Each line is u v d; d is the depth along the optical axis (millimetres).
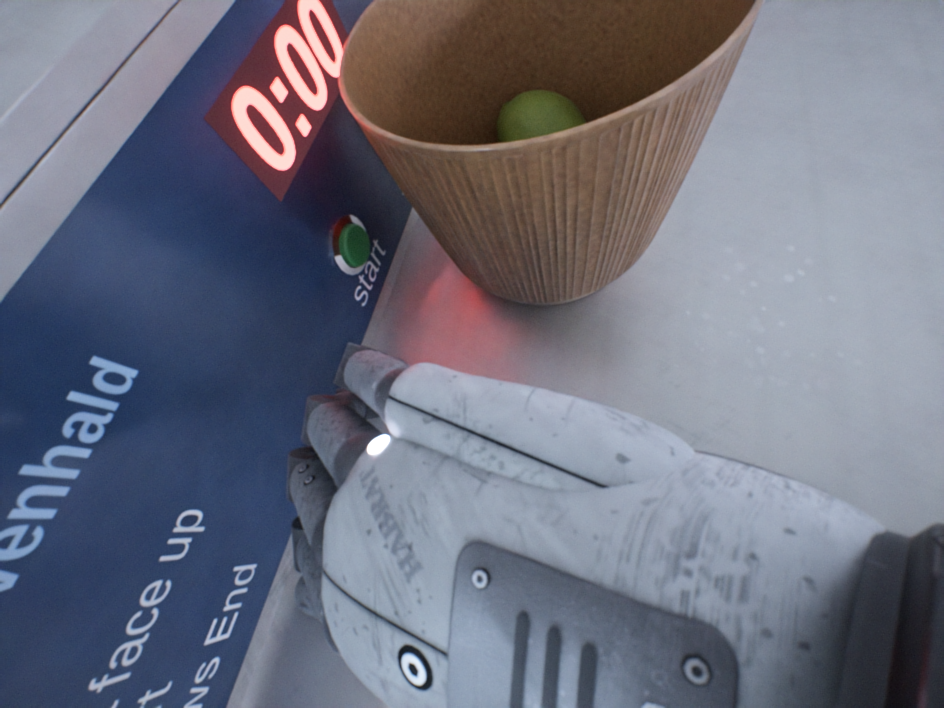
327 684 225
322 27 225
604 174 150
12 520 127
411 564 69
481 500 67
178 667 188
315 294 247
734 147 309
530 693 56
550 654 55
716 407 234
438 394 79
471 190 160
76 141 130
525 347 282
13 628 130
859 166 275
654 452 62
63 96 126
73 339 136
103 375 145
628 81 255
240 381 202
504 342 288
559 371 268
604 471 62
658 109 132
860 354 227
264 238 205
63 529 140
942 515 189
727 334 250
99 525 150
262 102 194
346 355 119
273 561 240
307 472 120
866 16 330
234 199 186
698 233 285
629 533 55
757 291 257
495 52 263
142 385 158
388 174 308
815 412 220
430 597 66
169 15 152
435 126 273
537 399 73
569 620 54
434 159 150
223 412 195
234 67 179
